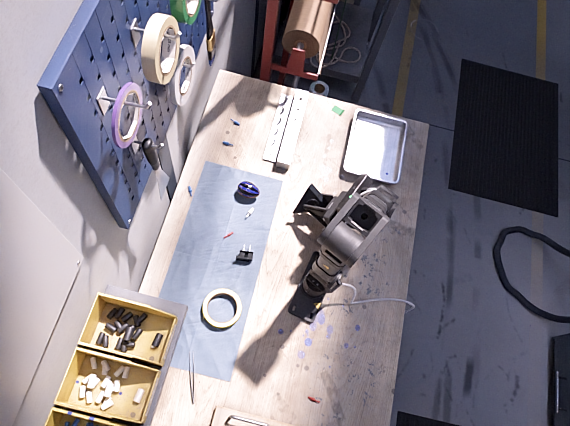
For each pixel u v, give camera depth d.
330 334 1.244
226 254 1.296
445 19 2.958
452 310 2.245
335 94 2.651
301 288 1.272
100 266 0.976
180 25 1.008
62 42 0.601
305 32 1.487
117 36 0.775
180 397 1.149
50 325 0.784
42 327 0.756
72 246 0.790
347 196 1.149
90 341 0.979
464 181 2.516
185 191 1.355
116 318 1.002
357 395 1.194
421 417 2.045
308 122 1.488
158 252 1.279
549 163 2.615
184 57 0.981
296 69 1.586
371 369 1.221
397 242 1.364
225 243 1.308
